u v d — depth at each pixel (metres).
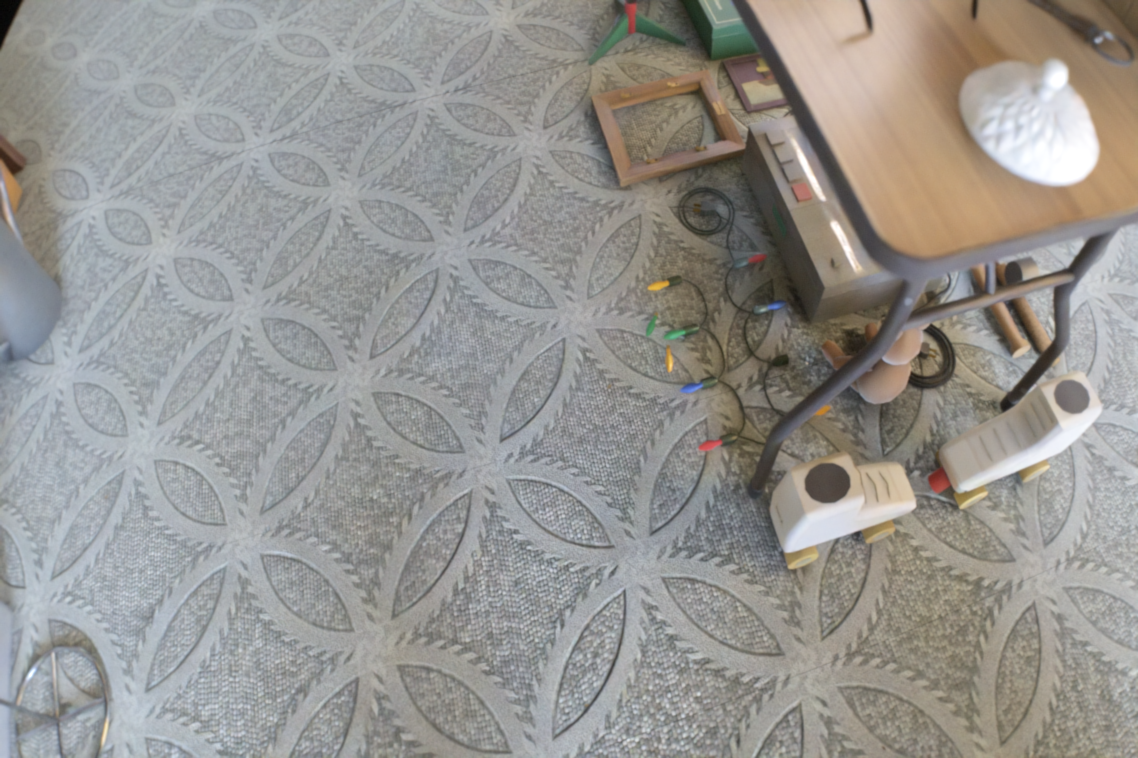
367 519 1.083
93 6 1.816
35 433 1.149
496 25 1.649
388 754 0.930
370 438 1.147
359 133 1.480
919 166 0.400
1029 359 1.222
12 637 0.977
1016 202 0.389
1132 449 1.141
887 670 0.983
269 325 1.251
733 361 1.216
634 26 1.598
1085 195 0.394
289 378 1.199
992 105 0.396
